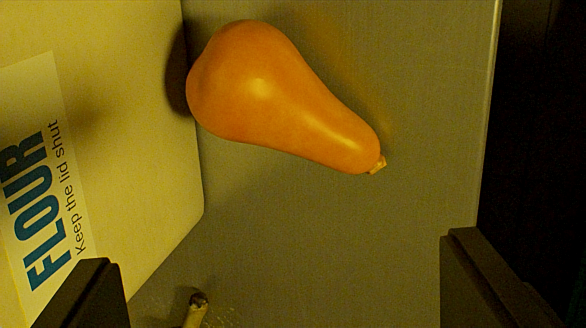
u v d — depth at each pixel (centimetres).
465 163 32.8
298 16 33.0
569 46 110.4
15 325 24.9
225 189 40.1
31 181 24.8
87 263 11.3
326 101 31.4
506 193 127.1
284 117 30.2
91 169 28.6
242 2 33.9
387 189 35.4
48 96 25.2
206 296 44.9
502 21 113.1
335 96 34.1
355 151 31.8
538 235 128.3
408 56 31.5
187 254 44.1
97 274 11.1
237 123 30.0
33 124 24.5
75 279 10.7
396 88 32.5
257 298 43.3
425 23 30.5
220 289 44.3
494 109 120.6
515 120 119.9
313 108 30.7
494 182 127.1
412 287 37.6
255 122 29.9
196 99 30.4
